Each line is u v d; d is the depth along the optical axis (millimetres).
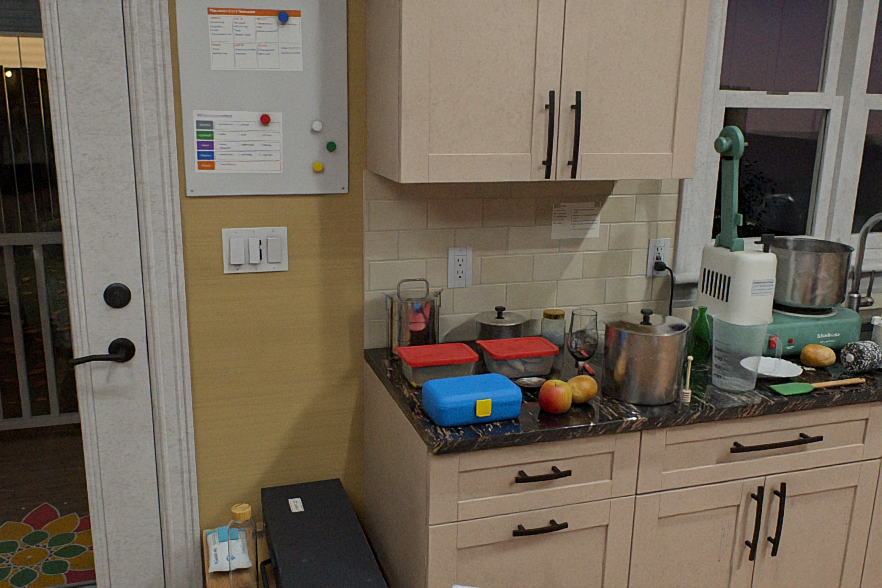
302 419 2218
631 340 1832
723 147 2116
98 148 1897
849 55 2548
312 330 2165
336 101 2031
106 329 2002
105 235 1948
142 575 2185
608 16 1868
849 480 2071
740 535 1999
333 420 2247
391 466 1997
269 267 2084
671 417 1813
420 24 1731
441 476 1694
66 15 1811
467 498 1736
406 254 2190
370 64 1999
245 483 2211
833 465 2048
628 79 1922
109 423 2060
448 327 2281
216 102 1944
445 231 2209
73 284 1946
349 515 2059
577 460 1802
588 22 1848
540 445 1752
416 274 2213
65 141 1862
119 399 2053
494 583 1813
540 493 1783
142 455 2106
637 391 1853
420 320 2080
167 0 1847
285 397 2187
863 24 2504
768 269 2147
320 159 2053
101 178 1915
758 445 1909
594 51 1878
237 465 2192
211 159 1971
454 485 1709
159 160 1930
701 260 2309
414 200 2161
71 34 1823
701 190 2421
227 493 2202
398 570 1992
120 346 2012
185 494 2147
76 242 1923
